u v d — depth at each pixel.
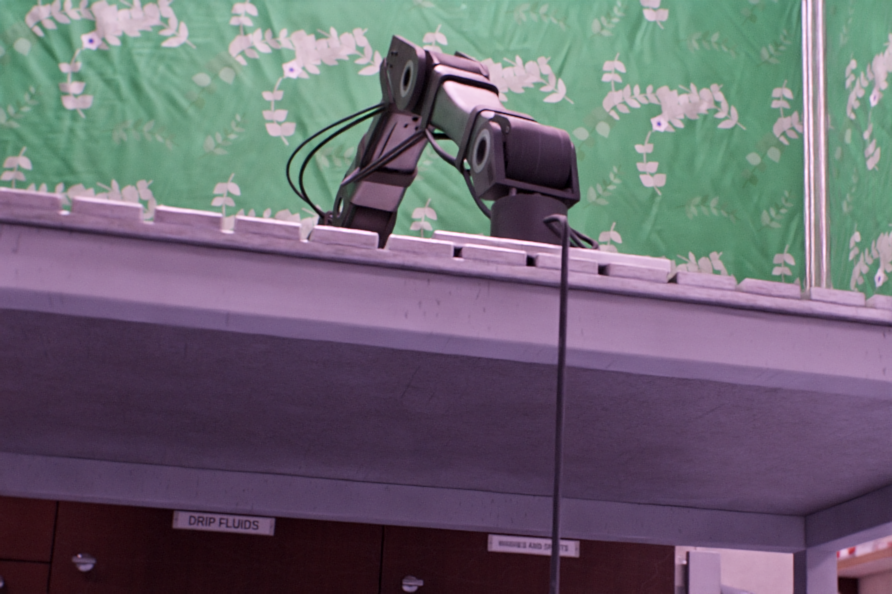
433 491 1.878
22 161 1.893
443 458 1.701
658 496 1.897
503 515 1.895
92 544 2.093
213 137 1.970
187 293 1.000
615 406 1.428
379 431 1.571
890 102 1.997
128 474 1.781
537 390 1.376
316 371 1.334
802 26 2.259
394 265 1.040
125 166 1.928
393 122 1.508
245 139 1.981
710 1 2.230
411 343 1.066
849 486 1.791
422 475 1.808
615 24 2.176
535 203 1.155
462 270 1.048
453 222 2.033
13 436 1.661
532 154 1.181
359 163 1.547
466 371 1.317
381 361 1.293
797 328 1.119
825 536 1.940
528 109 2.105
